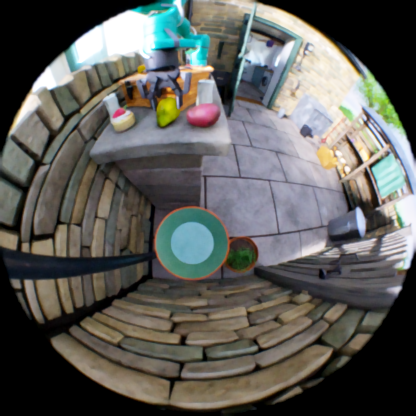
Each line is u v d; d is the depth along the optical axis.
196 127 0.280
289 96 1.482
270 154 1.337
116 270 0.417
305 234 1.018
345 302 0.110
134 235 0.641
